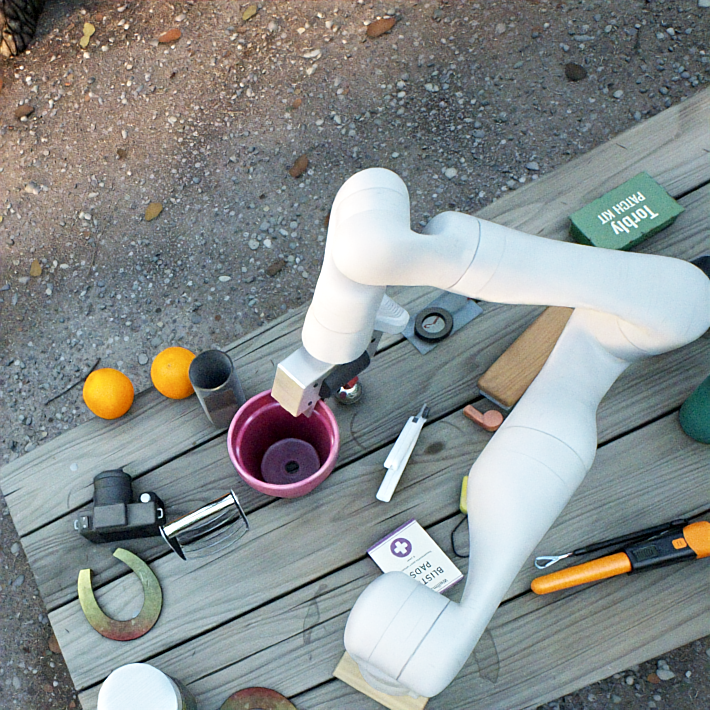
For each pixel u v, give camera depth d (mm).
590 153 1123
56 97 2480
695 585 950
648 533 972
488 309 1111
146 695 942
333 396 1147
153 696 939
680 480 983
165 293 2184
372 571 1068
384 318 895
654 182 1057
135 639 1145
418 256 732
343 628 1061
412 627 715
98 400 1184
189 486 1180
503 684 985
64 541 1219
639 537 976
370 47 2184
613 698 1615
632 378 1030
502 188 1967
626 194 1064
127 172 2330
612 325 804
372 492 1095
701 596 945
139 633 1140
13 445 2203
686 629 941
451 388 1098
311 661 1063
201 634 1133
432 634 709
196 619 1125
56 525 1231
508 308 1103
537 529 742
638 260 766
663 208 1044
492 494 755
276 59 2266
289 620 1085
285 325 1199
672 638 943
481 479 772
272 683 1071
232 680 1088
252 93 2264
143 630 1139
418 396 1110
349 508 1099
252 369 1197
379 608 728
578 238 1086
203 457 1185
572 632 977
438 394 1102
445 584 1019
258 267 2115
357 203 732
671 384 1014
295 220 2117
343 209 744
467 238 739
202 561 1144
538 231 1117
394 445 1025
